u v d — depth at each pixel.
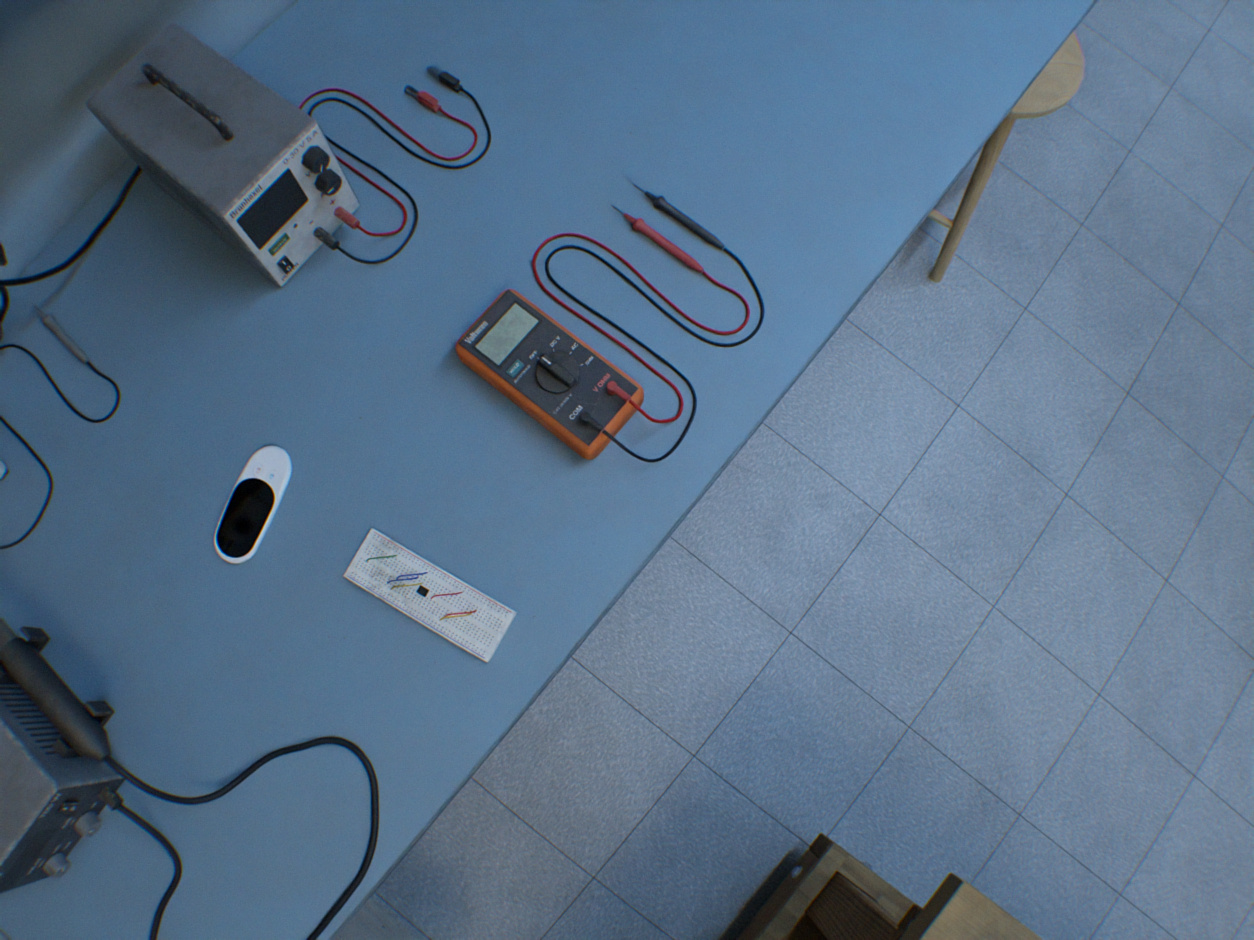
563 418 0.806
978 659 1.652
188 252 0.885
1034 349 1.789
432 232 0.890
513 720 0.791
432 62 0.937
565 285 0.878
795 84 0.936
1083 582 1.686
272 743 0.781
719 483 1.718
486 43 0.943
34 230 0.870
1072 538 1.705
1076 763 1.610
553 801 1.590
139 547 0.817
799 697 1.635
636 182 0.905
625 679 1.639
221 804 0.767
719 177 0.907
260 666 0.796
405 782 0.776
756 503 1.711
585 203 0.898
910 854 1.574
